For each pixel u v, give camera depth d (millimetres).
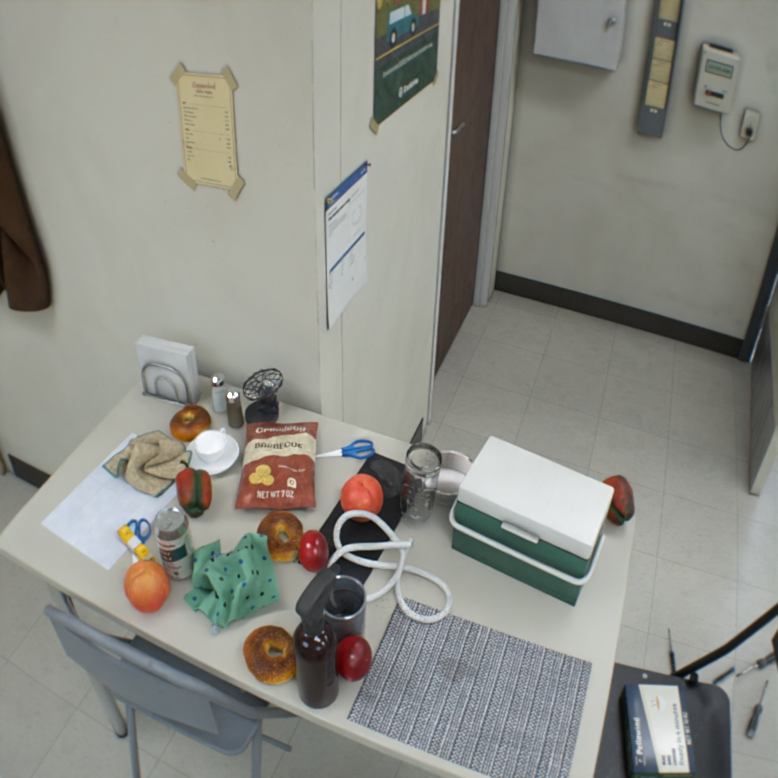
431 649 1160
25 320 1899
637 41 2647
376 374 1958
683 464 2635
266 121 1274
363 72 1395
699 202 2896
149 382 1602
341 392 1717
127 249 1586
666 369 3096
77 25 1305
